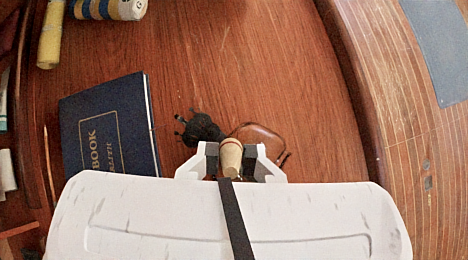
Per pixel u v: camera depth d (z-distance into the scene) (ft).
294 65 0.921
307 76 0.912
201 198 0.401
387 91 3.421
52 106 1.074
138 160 0.924
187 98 0.969
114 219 0.347
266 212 0.384
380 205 0.390
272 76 0.930
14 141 1.120
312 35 0.918
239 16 0.962
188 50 0.982
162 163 0.968
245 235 0.313
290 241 0.345
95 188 0.392
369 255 0.316
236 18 0.963
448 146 3.171
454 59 3.189
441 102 3.228
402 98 3.374
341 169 0.875
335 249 0.332
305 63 0.916
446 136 3.190
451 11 3.196
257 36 0.947
